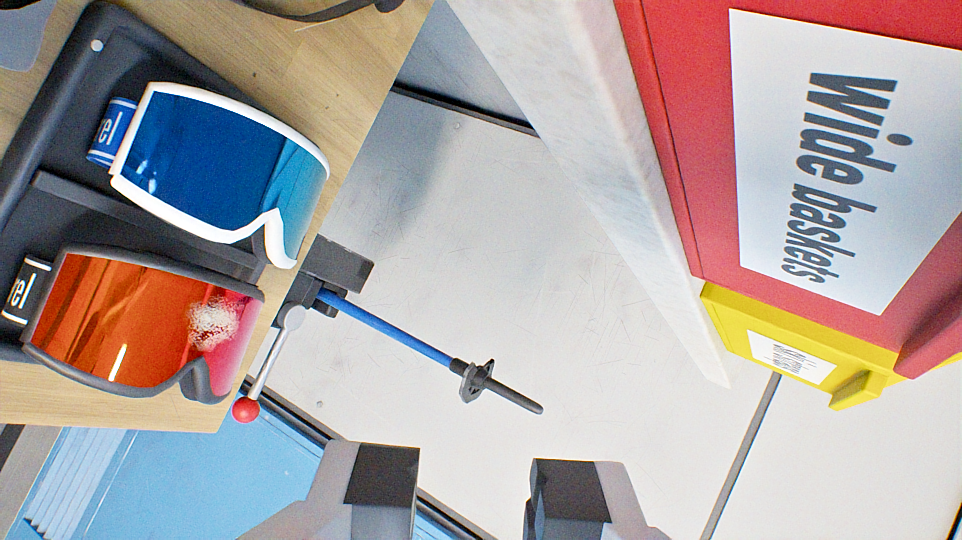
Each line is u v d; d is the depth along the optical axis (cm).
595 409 86.6
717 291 20.7
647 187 12.0
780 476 76.4
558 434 87.6
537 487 10.0
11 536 118.1
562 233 94.9
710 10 7.2
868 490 72.8
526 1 7.3
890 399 74.3
